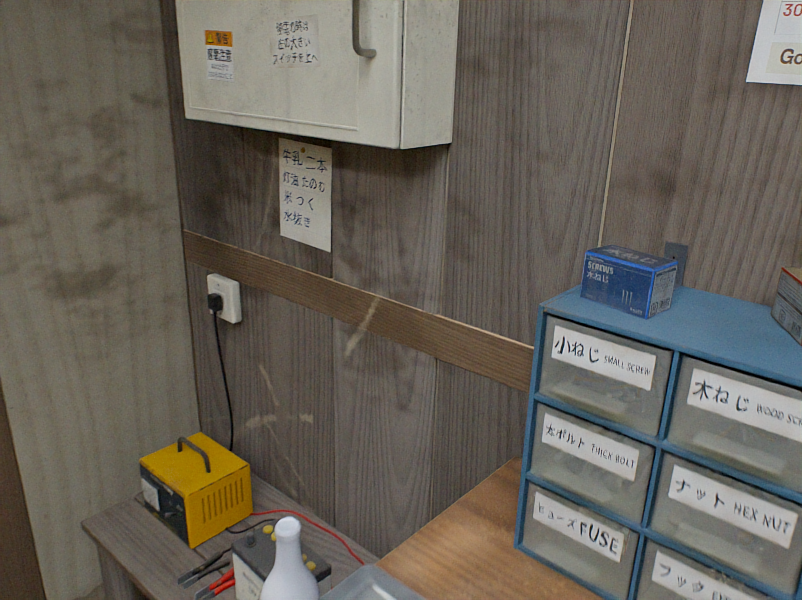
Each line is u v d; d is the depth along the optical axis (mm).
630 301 632
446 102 848
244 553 1053
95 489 1401
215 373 1461
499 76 809
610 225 762
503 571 726
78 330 1286
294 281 1183
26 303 1200
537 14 757
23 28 1088
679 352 574
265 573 1014
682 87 674
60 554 1377
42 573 1358
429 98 822
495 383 934
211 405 1510
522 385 900
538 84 778
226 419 1479
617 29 702
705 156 675
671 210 712
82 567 1424
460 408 991
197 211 1345
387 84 778
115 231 1292
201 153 1283
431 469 1073
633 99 709
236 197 1242
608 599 688
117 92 1228
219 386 1463
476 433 982
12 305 1183
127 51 1223
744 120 644
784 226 643
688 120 678
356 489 1216
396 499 1145
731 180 665
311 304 1166
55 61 1136
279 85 905
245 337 1342
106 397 1366
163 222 1364
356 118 822
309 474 1308
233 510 1266
